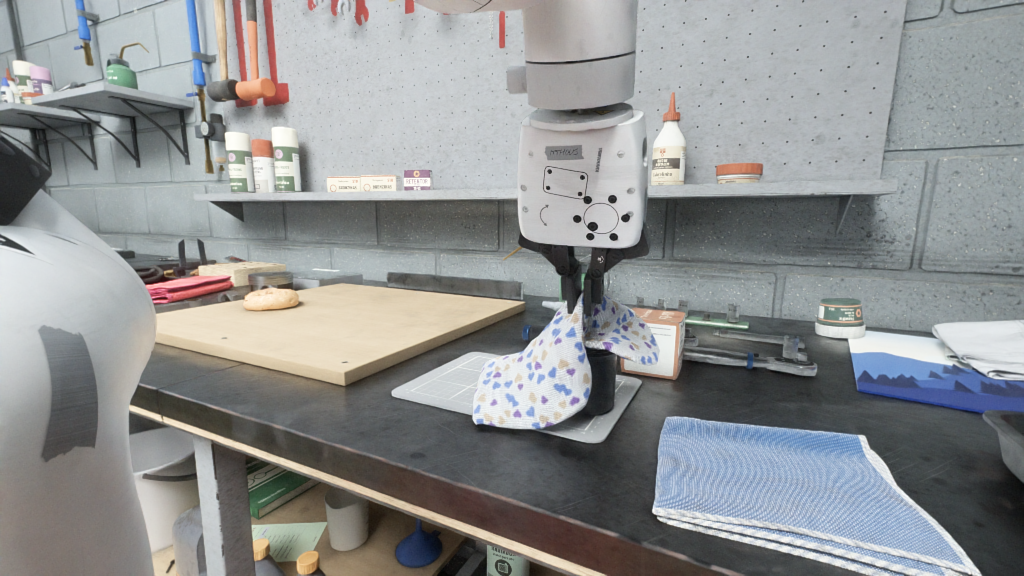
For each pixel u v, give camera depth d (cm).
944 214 77.2
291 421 44.2
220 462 57.4
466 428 42.9
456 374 56.3
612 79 29.8
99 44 184.0
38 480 12.7
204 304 99.3
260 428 44.5
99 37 182.7
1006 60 71.6
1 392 11.8
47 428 12.6
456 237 121.4
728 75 86.3
